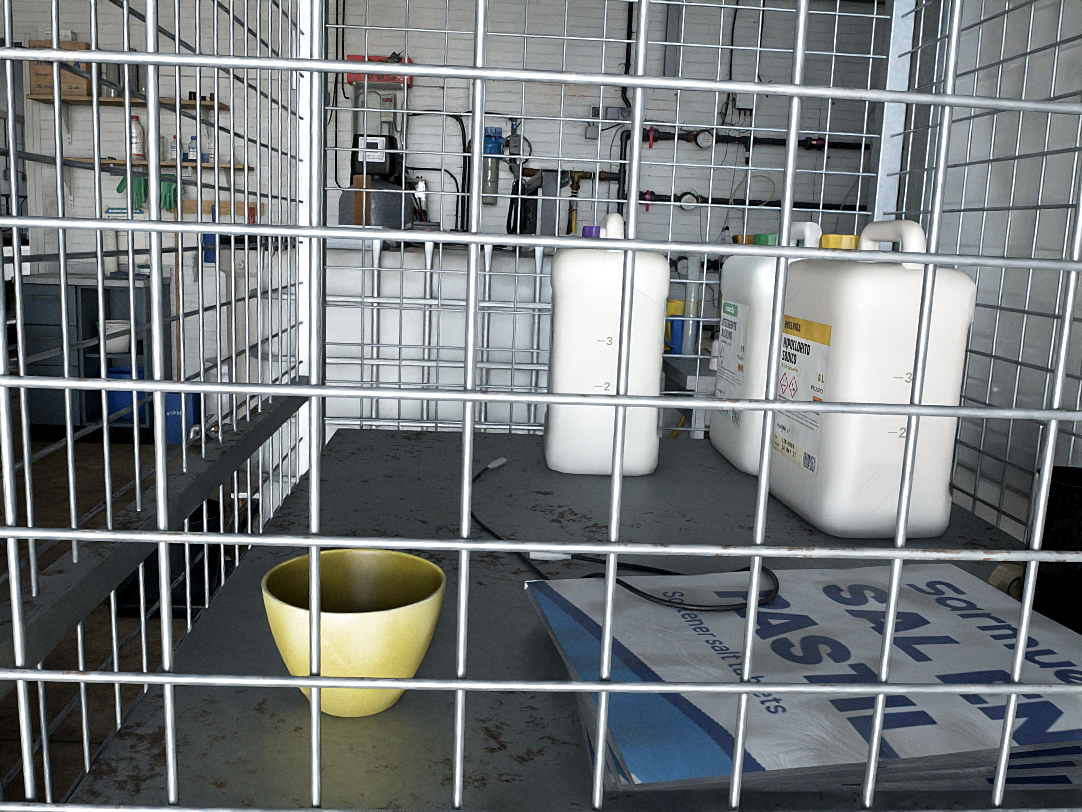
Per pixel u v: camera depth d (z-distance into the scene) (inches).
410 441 46.91
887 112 47.99
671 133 197.30
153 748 18.60
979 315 42.07
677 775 16.56
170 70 195.05
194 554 111.41
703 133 194.77
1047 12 37.28
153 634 105.47
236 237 166.56
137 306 202.81
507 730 19.95
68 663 97.49
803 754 17.32
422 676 22.22
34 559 18.44
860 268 32.57
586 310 40.29
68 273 200.49
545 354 107.76
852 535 33.79
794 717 18.53
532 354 106.81
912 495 33.72
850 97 11.57
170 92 195.83
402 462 42.62
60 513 146.89
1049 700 19.57
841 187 203.51
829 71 202.10
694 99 198.64
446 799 17.40
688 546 12.50
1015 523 38.69
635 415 41.09
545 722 20.35
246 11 33.37
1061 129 36.24
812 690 12.94
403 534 32.56
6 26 16.67
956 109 44.58
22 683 12.50
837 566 31.09
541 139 198.47
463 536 12.44
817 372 34.78
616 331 40.44
